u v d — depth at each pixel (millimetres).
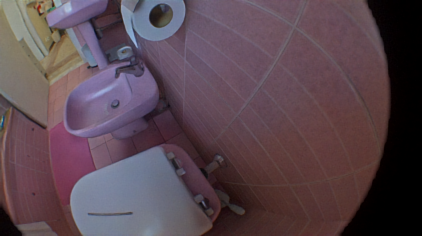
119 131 719
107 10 1028
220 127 337
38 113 710
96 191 256
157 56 565
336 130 64
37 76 855
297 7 65
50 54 1654
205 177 356
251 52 151
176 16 186
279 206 188
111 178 287
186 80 399
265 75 147
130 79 587
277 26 98
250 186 307
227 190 559
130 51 887
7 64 320
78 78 1154
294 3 65
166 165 320
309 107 98
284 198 168
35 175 367
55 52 1654
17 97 443
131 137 812
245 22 133
